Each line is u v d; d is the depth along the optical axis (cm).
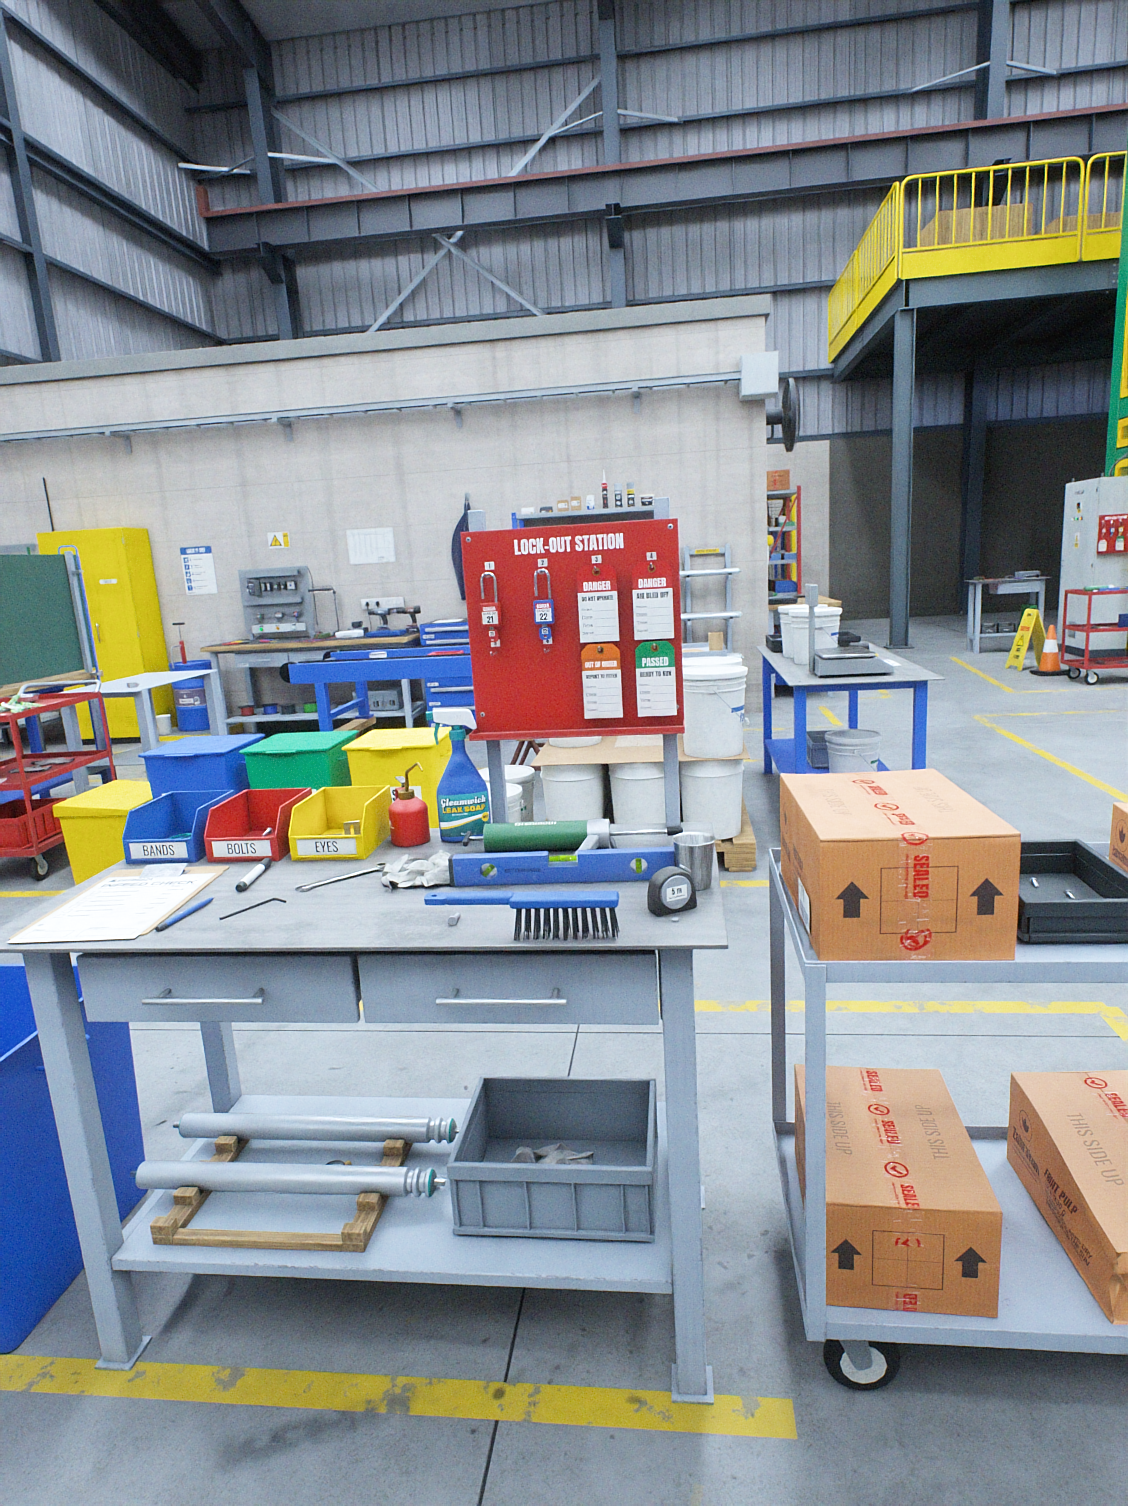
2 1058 165.7
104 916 151.7
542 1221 158.2
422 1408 153.0
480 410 754.2
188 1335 170.8
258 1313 174.9
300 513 791.1
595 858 153.8
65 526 819.2
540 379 743.2
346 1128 184.2
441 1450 145.6
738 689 385.3
